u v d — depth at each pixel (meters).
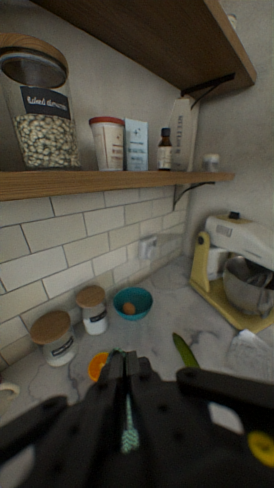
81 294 0.478
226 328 0.545
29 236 0.364
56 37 0.288
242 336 0.507
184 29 0.308
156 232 0.727
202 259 0.652
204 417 0.055
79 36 0.311
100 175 0.226
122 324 0.560
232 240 0.536
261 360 0.444
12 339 0.410
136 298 0.649
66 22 0.290
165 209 0.719
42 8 0.261
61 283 0.463
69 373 0.420
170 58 0.395
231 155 0.648
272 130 0.538
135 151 0.375
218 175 0.524
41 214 0.367
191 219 0.878
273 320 0.536
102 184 0.233
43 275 0.417
